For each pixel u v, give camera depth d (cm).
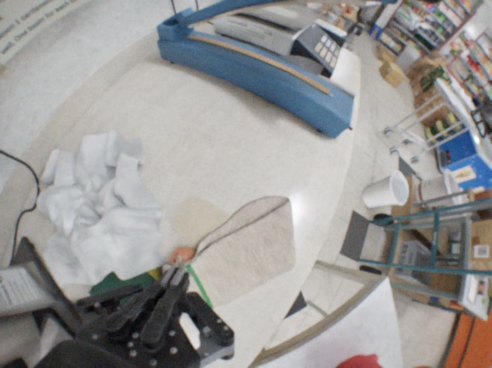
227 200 22.8
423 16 151.7
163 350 5.4
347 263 102.4
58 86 17.6
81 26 14.5
